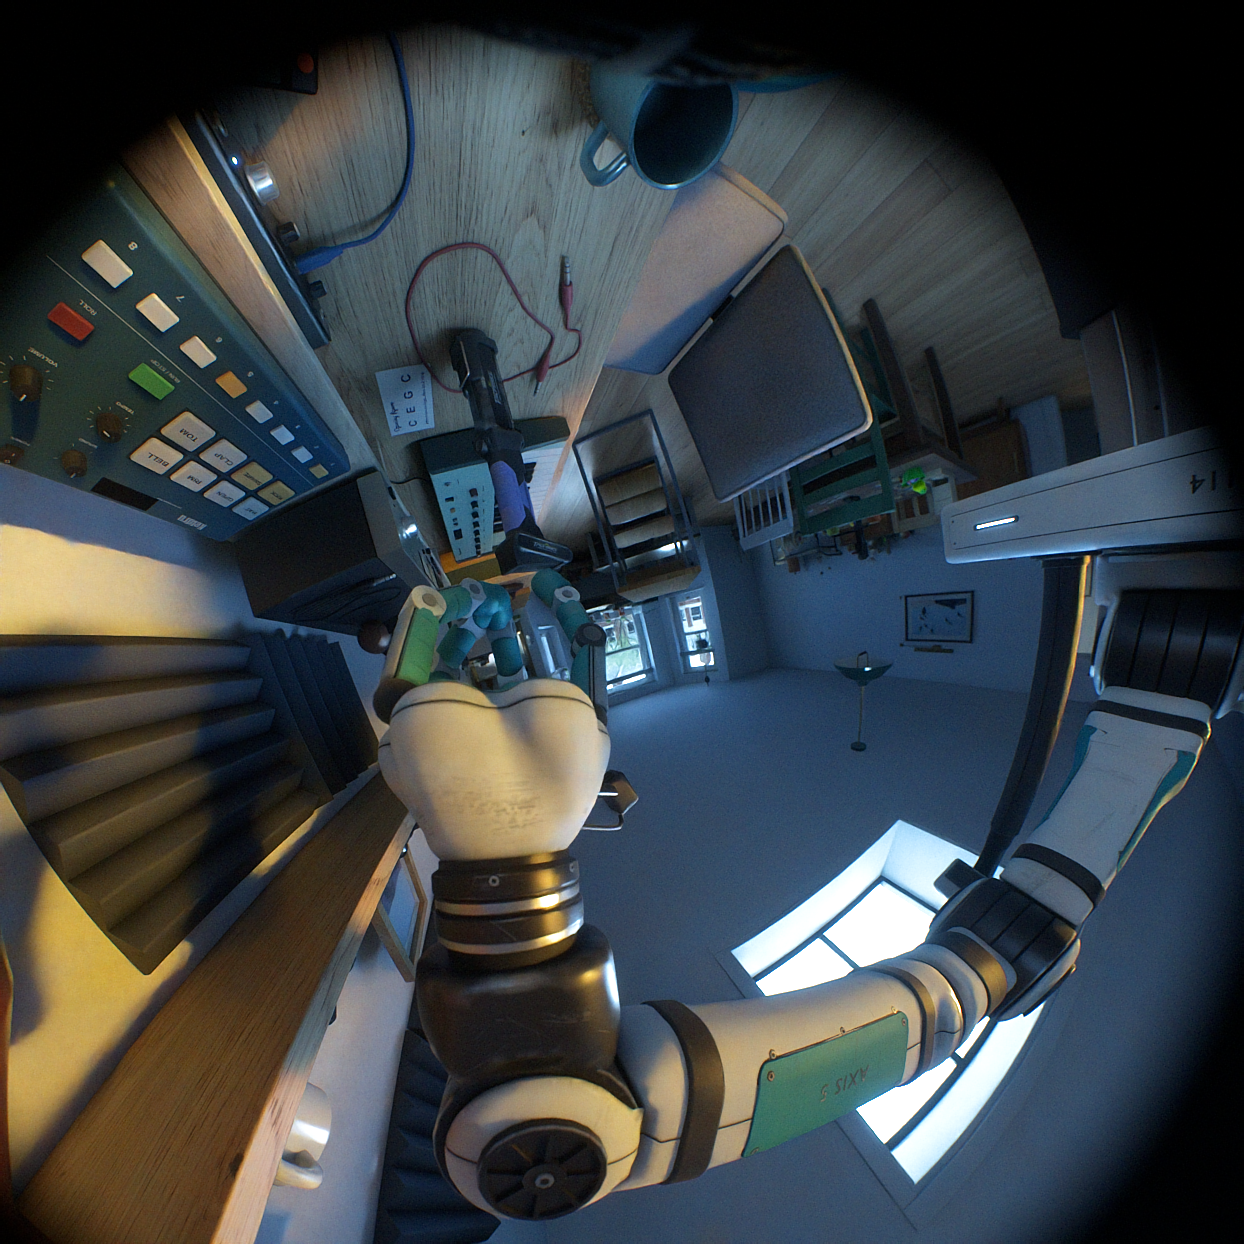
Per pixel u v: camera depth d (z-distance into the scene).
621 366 0.477
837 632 2.804
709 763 2.111
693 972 0.823
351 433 0.197
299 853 0.327
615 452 1.441
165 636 0.195
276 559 0.258
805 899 0.880
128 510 0.133
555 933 0.083
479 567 0.965
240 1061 0.077
